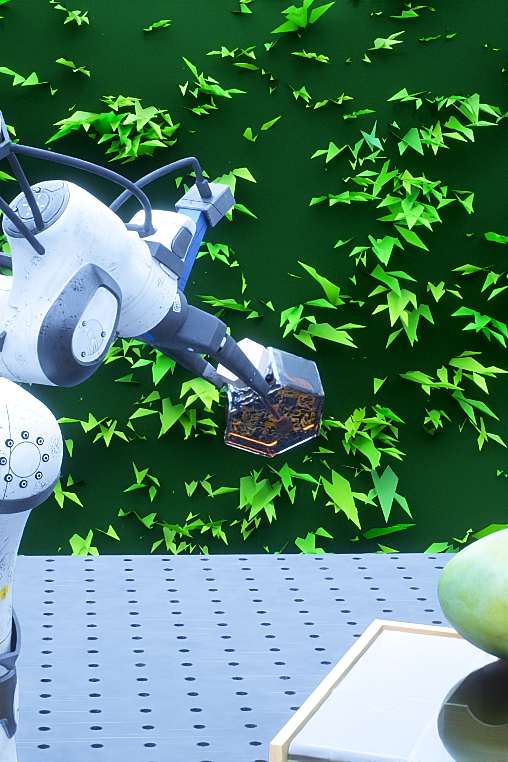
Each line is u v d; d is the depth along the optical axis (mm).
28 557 2565
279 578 2481
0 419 1461
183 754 1838
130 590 2417
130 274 1829
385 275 5252
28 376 1784
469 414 5370
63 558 2563
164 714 1951
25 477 1470
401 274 5249
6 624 1577
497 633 1599
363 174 5239
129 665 2109
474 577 1610
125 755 1833
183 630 2244
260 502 5173
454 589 1620
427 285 5332
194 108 5279
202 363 2040
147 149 5229
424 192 5241
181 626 2260
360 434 5271
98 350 1784
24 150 1669
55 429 1497
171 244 1878
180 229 1887
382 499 5214
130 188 1746
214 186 1956
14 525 1518
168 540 5139
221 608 2338
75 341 1759
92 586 2427
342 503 5194
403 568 2549
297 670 2102
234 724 1925
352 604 2366
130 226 1874
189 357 2022
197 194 1955
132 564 2538
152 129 5203
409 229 5102
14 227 1766
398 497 5224
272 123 5264
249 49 5322
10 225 1771
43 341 1749
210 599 2377
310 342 5199
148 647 2176
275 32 5243
